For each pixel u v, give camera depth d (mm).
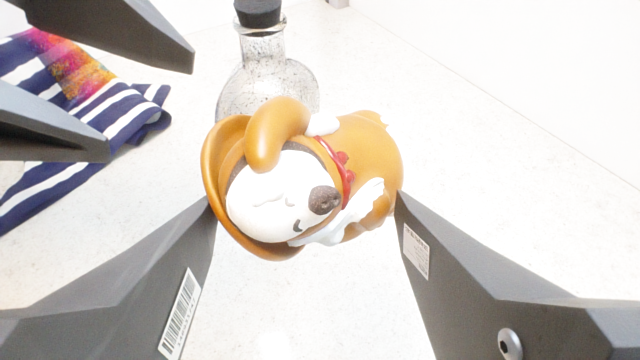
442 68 584
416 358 304
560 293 74
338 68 584
